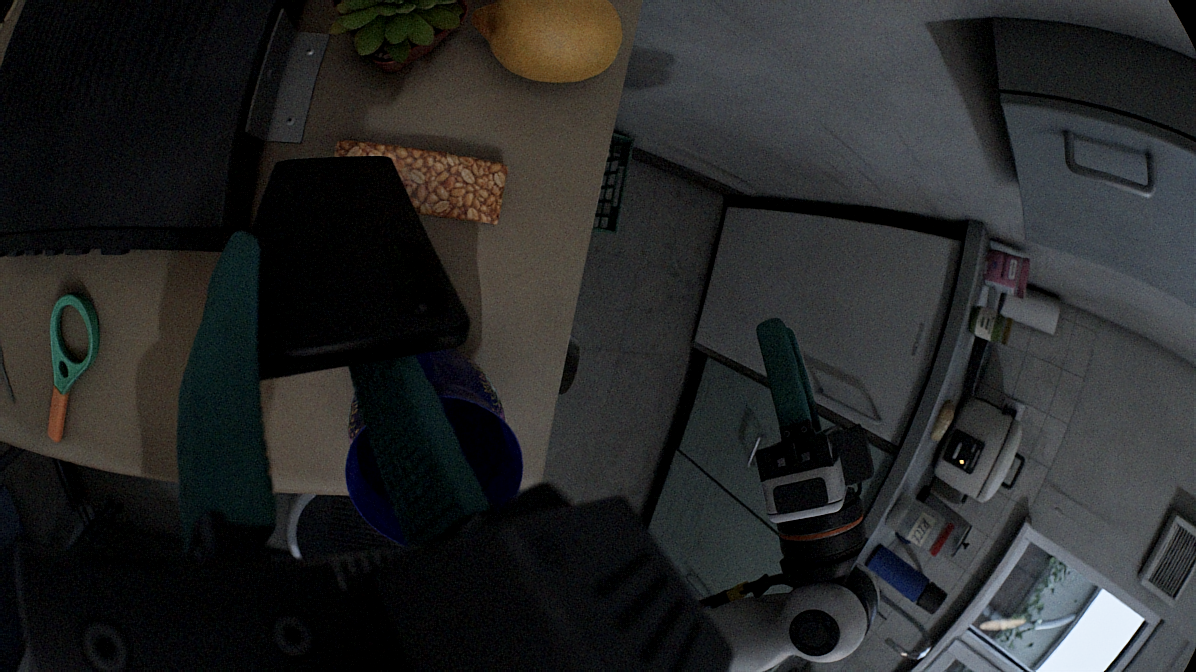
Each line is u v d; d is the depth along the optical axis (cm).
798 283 99.2
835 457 20.7
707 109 59.0
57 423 11.7
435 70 21.6
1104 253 18.4
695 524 127.4
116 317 15.2
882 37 23.5
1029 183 20.5
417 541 7.9
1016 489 72.1
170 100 10.7
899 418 71.6
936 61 22.1
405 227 13.0
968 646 71.7
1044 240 28.2
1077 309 57.1
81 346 13.5
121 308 15.4
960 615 74.3
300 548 73.7
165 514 71.9
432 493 8.0
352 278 10.0
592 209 30.3
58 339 11.4
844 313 86.4
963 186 44.3
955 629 73.3
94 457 15.3
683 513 133.4
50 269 10.1
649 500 160.8
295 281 9.2
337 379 25.7
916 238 68.5
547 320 31.8
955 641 76.3
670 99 58.9
